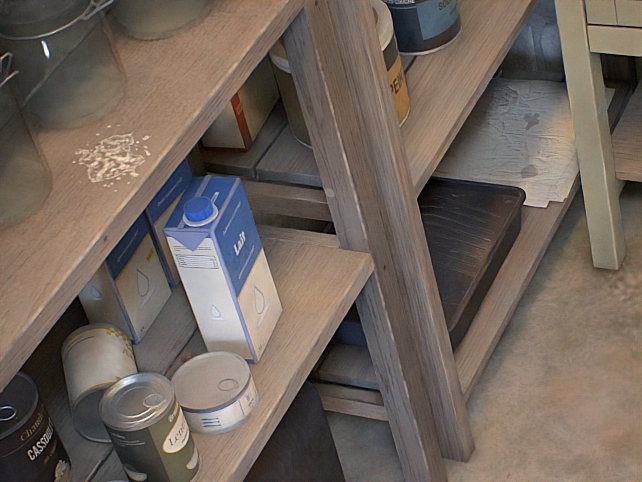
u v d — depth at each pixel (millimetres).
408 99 2121
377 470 2307
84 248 1429
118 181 1493
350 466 2321
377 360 2081
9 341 1353
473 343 2317
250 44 1627
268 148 2125
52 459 1713
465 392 2250
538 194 2523
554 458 2268
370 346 2067
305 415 2125
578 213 2644
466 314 2316
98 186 1493
